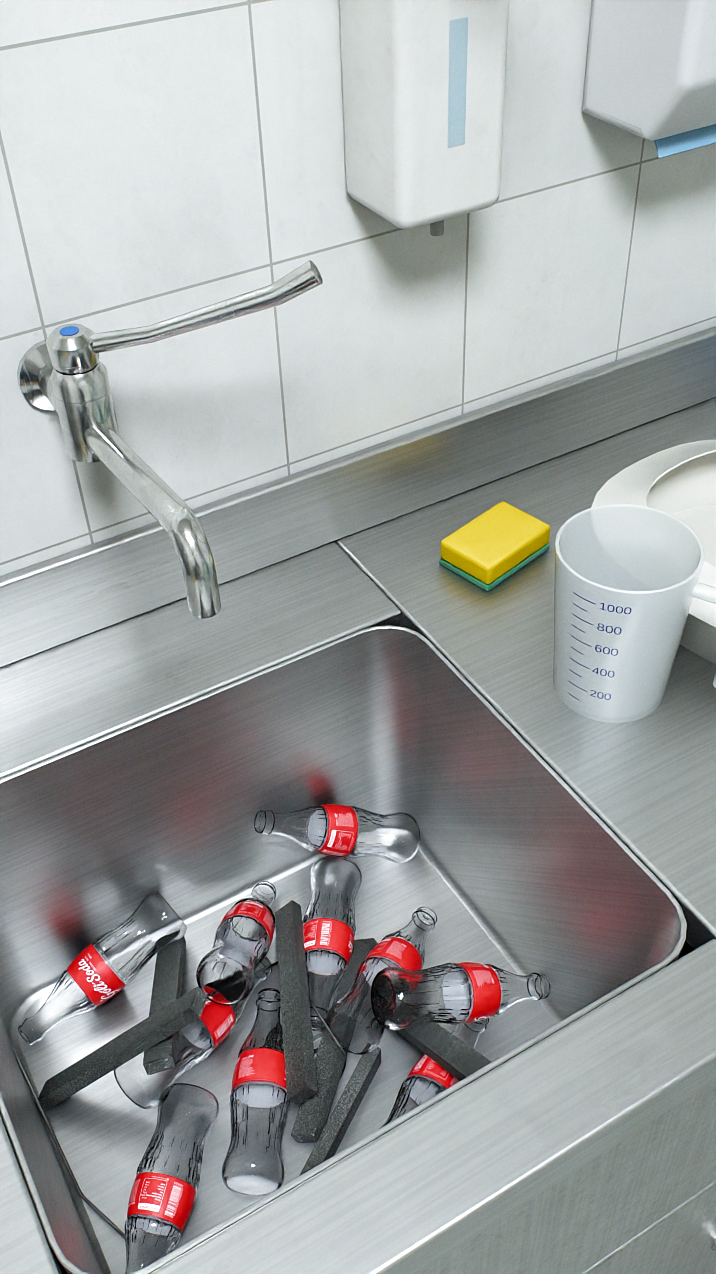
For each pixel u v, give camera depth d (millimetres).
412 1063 1067
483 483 1261
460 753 1097
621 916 938
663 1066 767
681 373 1324
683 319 1296
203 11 848
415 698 1141
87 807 1039
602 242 1171
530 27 992
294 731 1123
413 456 1185
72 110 841
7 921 1064
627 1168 852
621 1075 764
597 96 1034
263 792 1147
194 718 1047
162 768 1060
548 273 1158
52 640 1084
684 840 903
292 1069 1015
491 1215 721
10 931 1072
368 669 1128
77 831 1048
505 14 867
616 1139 761
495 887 1127
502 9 862
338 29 907
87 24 814
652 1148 856
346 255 1027
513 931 1124
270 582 1153
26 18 792
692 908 858
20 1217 709
